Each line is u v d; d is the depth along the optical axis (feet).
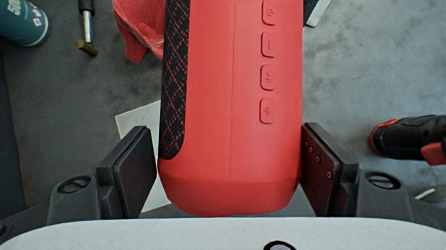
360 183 0.224
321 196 0.289
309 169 0.329
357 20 1.067
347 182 0.254
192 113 0.307
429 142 0.701
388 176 0.237
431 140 0.691
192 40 0.317
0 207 1.017
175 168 0.316
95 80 1.159
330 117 1.041
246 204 0.299
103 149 1.125
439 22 1.033
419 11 1.045
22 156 1.160
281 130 0.312
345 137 1.028
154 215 1.076
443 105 1.002
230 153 0.290
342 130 1.032
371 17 1.062
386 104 1.024
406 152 0.817
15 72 1.204
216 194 0.295
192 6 0.323
